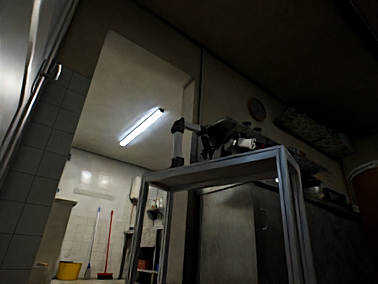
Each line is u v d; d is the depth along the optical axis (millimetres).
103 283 3730
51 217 2443
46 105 1437
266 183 1546
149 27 2229
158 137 4351
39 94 1279
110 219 4933
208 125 2299
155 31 2263
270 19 2312
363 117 3694
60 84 1531
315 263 1663
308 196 1830
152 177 1530
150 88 3119
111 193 5118
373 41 2402
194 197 1909
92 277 4406
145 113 3660
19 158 1268
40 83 1015
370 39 2383
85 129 4221
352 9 2123
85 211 4689
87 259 4447
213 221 1687
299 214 1189
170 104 3416
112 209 5023
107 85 3108
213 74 2622
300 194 1222
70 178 4711
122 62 2728
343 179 3956
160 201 5200
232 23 2373
